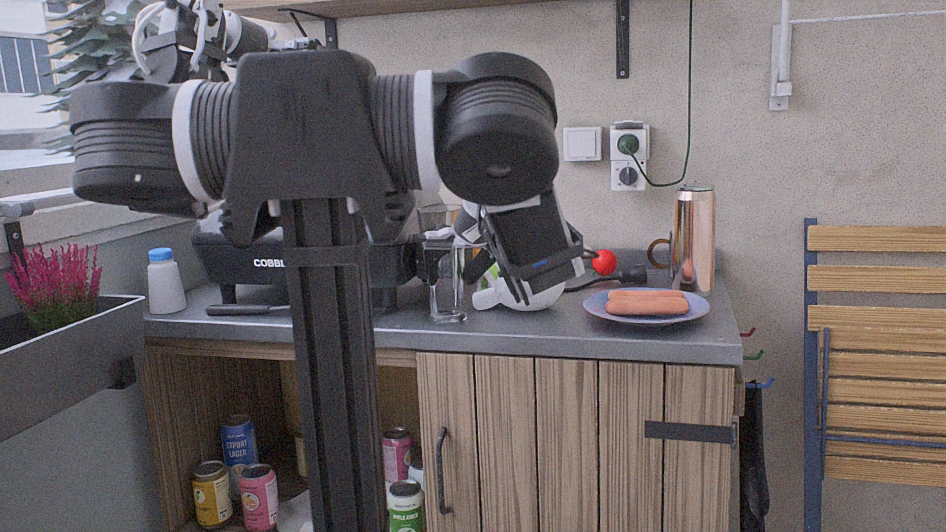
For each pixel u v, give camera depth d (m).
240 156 0.552
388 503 1.215
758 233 1.345
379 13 1.410
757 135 1.308
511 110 0.546
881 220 1.286
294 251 0.592
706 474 1.007
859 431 1.271
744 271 1.366
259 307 1.179
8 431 0.871
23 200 1.120
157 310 1.221
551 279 0.758
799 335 1.366
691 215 1.149
